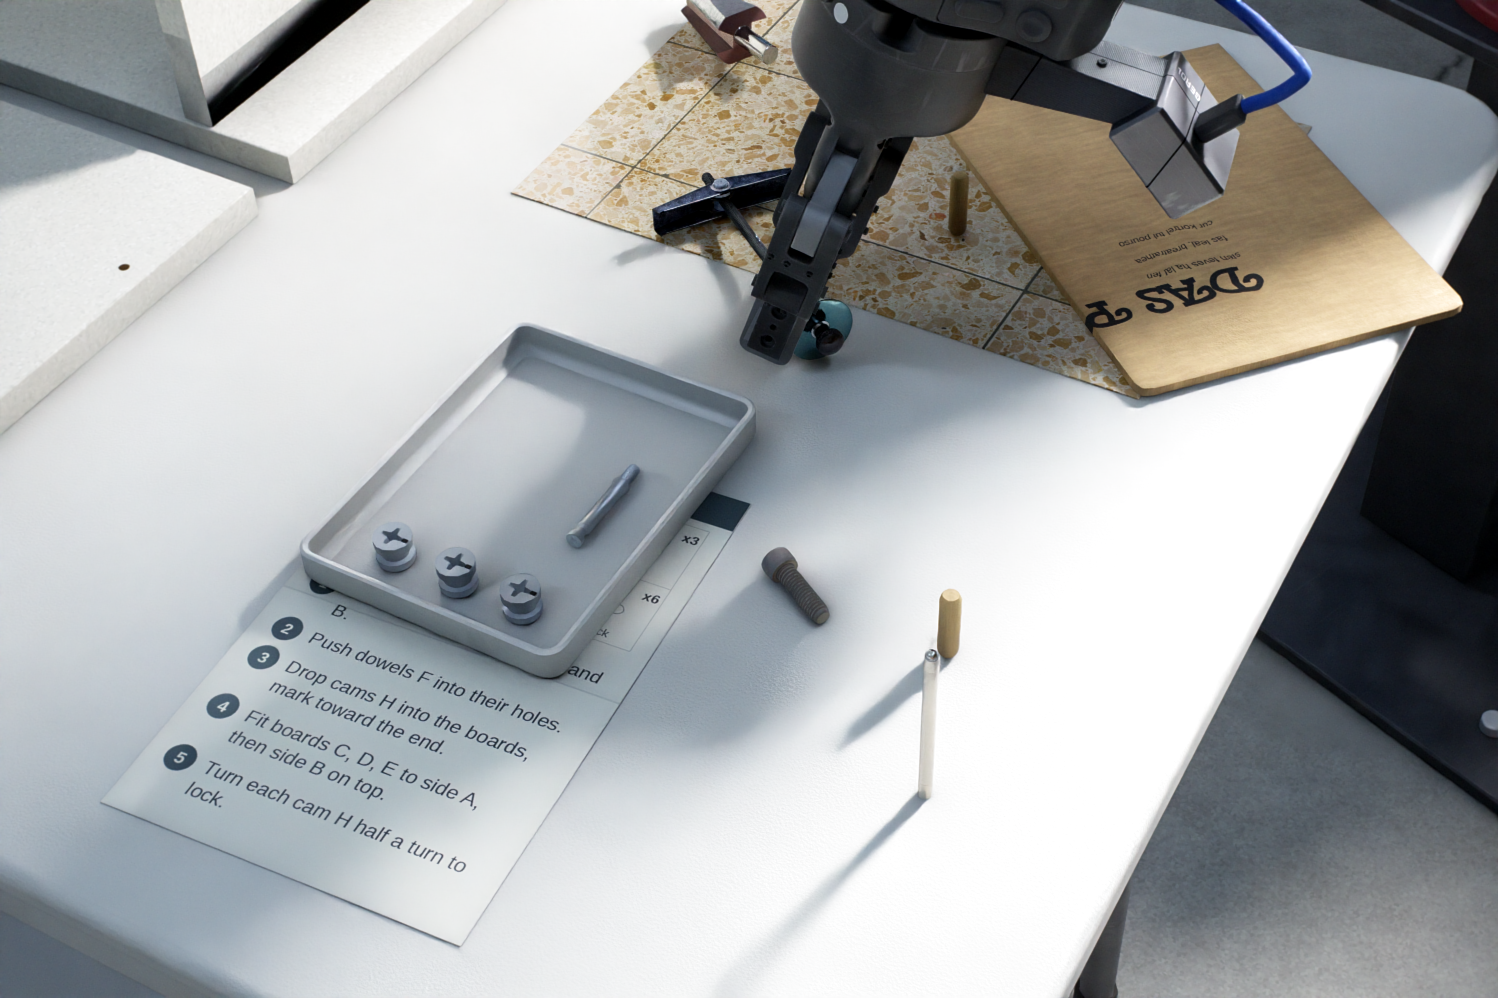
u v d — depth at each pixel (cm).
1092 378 85.2
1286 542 78.7
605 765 71.9
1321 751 149.8
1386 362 85.8
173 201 92.6
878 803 70.5
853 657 75.1
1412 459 157.0
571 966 66.3
